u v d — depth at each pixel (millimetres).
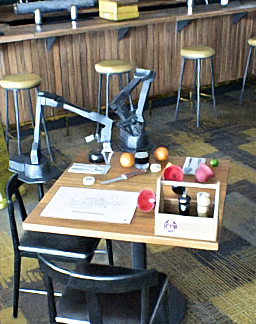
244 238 3466
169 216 2112
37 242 2637
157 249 3372
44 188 4209
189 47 5357
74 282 1948
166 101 6069
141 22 5142
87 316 2125
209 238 2111
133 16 5154
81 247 2586
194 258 3270
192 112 5816
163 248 3381
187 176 2667
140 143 2993
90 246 2597
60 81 5274
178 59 5935
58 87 5285
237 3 6085
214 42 6114
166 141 5072
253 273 3115
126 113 2816
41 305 2895
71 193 2521
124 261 3259
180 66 5995
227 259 3252
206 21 5951
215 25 6034
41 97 2502
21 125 4972
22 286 3054
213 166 2770
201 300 2901
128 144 3009
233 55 6337
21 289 2727
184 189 2404
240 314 2789
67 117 5204
